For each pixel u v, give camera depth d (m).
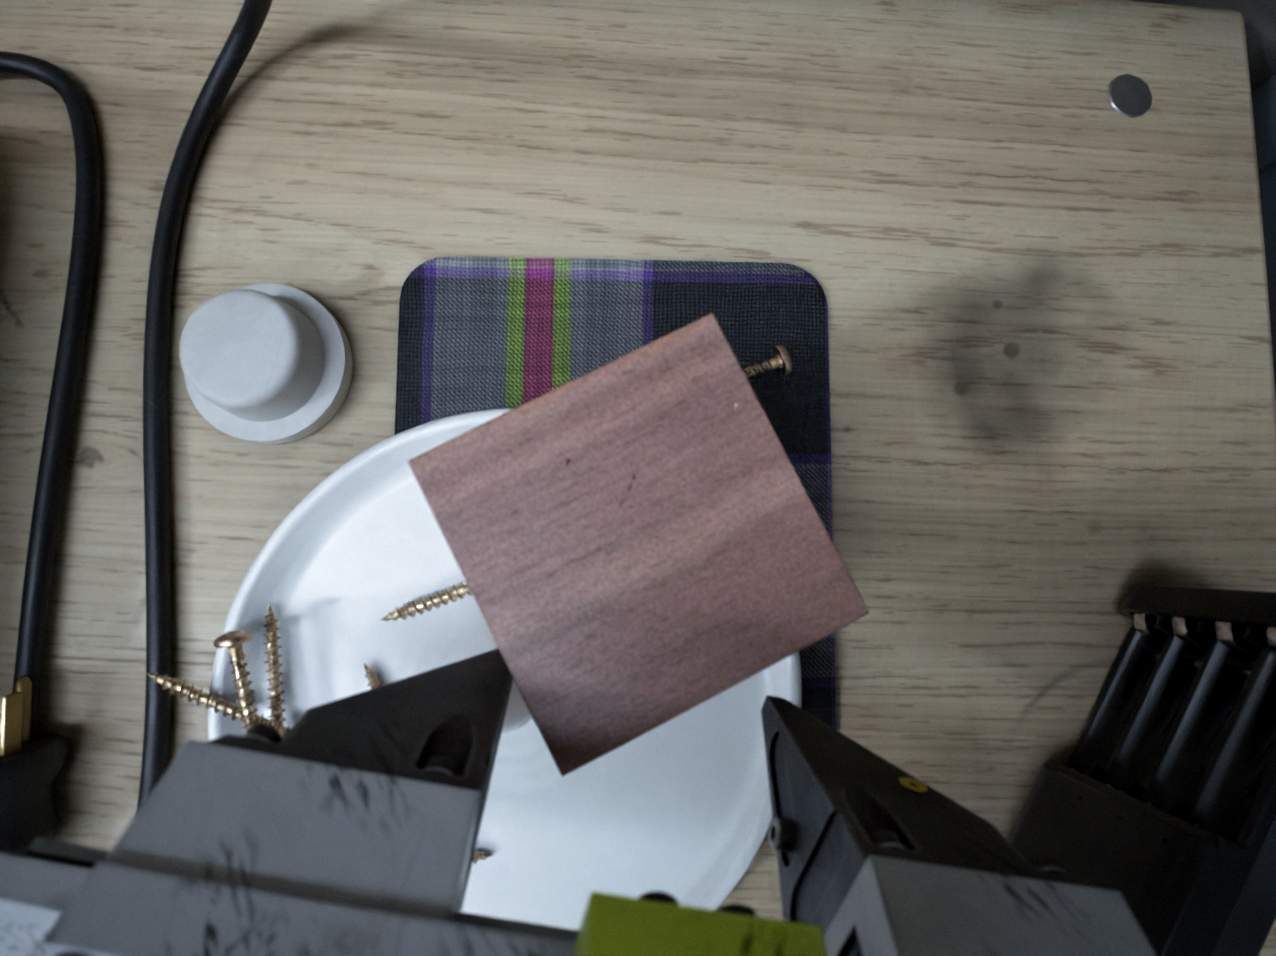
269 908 0.087
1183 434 0.252
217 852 0.092
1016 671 0.242
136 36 0.249
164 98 0.248
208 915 0.084
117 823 0.226
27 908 0.091
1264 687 0.189
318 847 0.096
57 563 0.232
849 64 0.259
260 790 0.101
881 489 0.245
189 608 0.233
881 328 0.250
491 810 0.223
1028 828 0.224
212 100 0.239
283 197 0.246
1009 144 0.259
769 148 0.255
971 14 0.263
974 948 0.102
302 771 0.105
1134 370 0.253
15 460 0.235
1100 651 0.243
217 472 0.237
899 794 0.139
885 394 0.248
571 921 0.221
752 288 0.248
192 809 0.097
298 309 0.234
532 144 0.251
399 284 0.245
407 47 0.253
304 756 0.111
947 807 0.138
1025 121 0.260
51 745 0.214
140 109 0.247
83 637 0.230
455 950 0.087
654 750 0.227
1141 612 0.232
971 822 0.133
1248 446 0.252
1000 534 0.246
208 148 0.247
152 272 0.235
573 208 0.250
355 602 0.227
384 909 0.091
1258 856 0.169
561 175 0.251
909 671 0.240
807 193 0.254
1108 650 0.244
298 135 0.248
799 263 0.251
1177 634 0.218
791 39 0.259
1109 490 0.249
